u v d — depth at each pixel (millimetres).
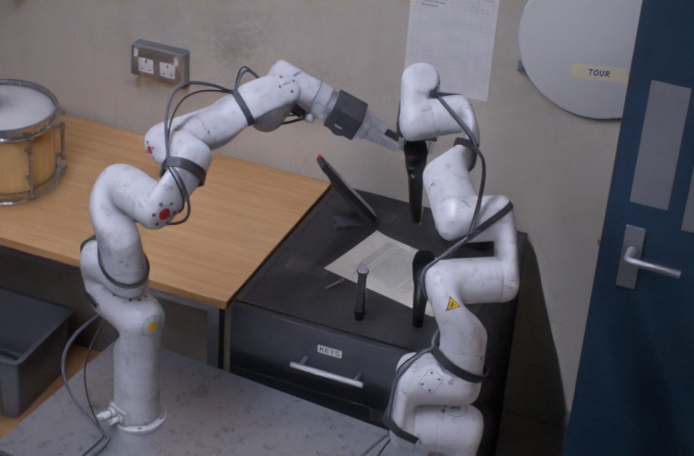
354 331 3488
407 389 2949
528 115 3756
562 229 3867
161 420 3416
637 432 3853
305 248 3763
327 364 3529
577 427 3914
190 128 3130
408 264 3730
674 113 3424
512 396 4161
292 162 4077
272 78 3219
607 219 3609
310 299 3583
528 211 3879
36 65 4244
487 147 3839
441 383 2945
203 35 3997
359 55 3854
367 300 3593
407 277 3683
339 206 3936
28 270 4608
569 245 3881
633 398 3811
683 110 3413
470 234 2899
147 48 4030
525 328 4045
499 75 3736
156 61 4038
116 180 3110
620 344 3753
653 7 3331
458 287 2901
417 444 3008
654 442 3848
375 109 3908
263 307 3547
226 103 3184
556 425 4151
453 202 2915
